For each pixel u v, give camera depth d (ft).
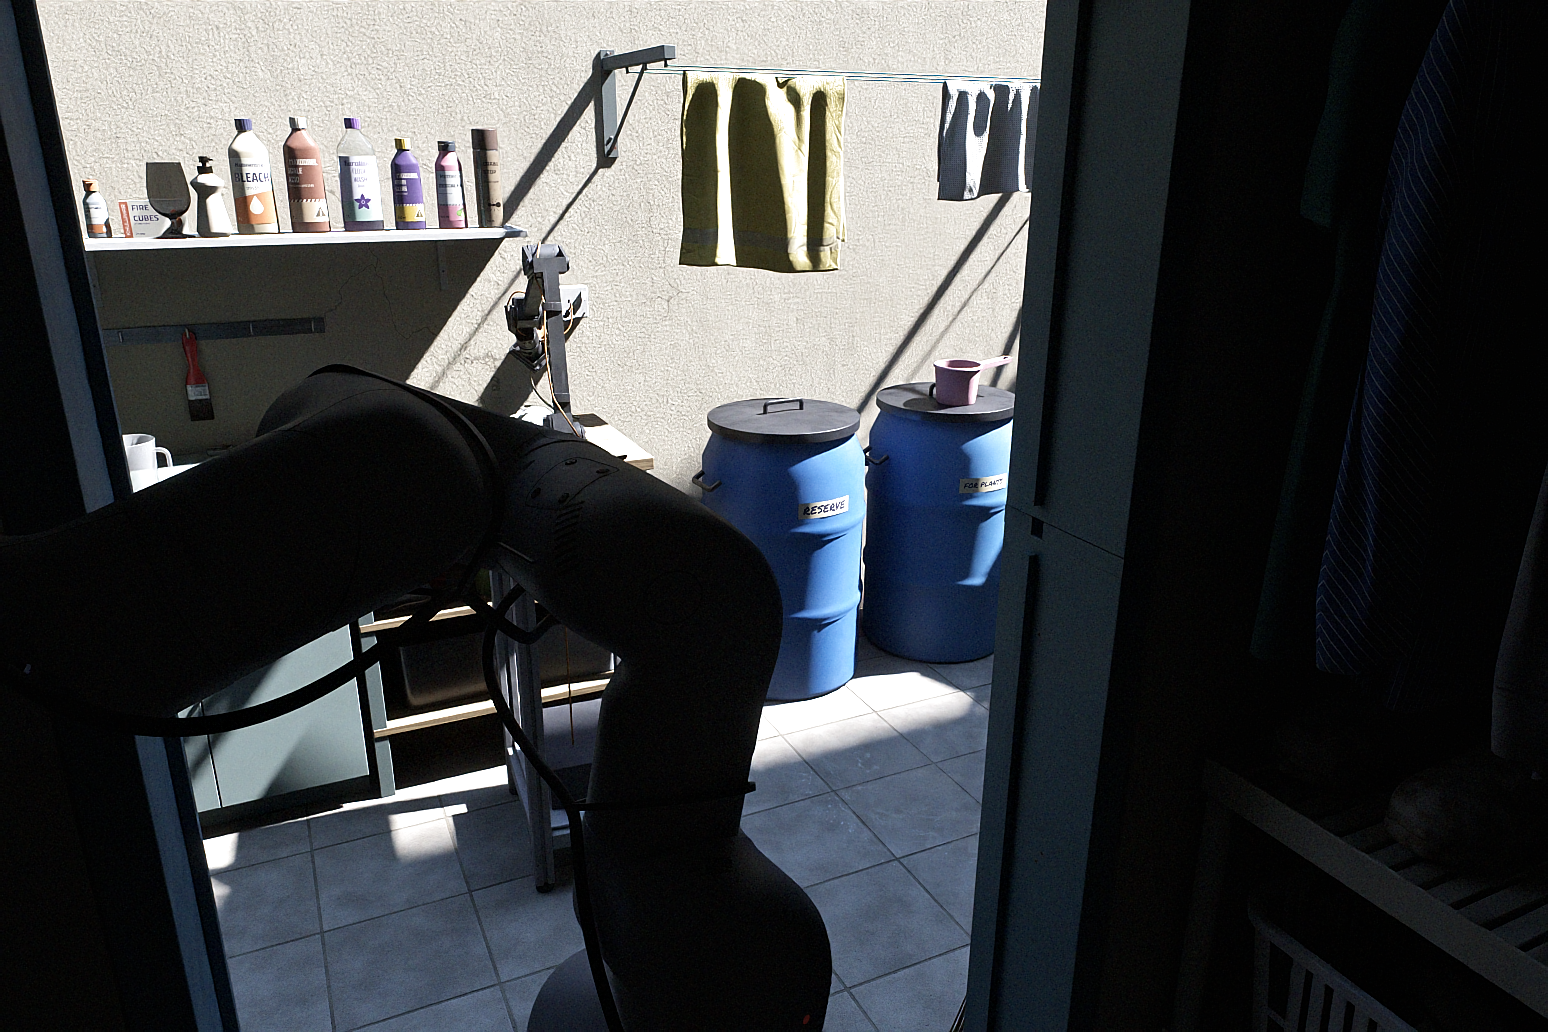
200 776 8.028
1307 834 3.721
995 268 11.786
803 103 9.642
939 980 6.886
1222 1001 4.669
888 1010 6.647
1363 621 3.290
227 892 7.656
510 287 9.594
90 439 2.471
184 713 7.842
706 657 1.631
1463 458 3.235
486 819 8.497
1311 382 3.334
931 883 7.788
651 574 1.527
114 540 1.292
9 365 2.145
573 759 7.803
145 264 8.342
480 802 8.713
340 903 7.553
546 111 9.281
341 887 7.714
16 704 2.322
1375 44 2.987
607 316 10.058
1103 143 3.508
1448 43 2.772
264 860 8.000
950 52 10.773
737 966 1.608
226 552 1.313
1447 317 3.121
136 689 1.295
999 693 4.463
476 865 7.957
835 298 11.041
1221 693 4.120
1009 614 4.325
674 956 1.631
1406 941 4.745
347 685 8.307
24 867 2.429
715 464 9.863
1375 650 3.337
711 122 9.317
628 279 10.039
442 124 8.956
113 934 2.574
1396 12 2.975
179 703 1.358
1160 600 3.811
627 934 1.716
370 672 8.402
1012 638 4.329
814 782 9.010
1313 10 3.307
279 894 7.638
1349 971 4.605
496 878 7.817
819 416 9.976
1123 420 3.599
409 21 8.626
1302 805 3.857
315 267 8.864
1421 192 2.866
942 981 6.878
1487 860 3.451
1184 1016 4.423
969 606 10.866
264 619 1.349
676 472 10.851
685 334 10.448
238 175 8.108
